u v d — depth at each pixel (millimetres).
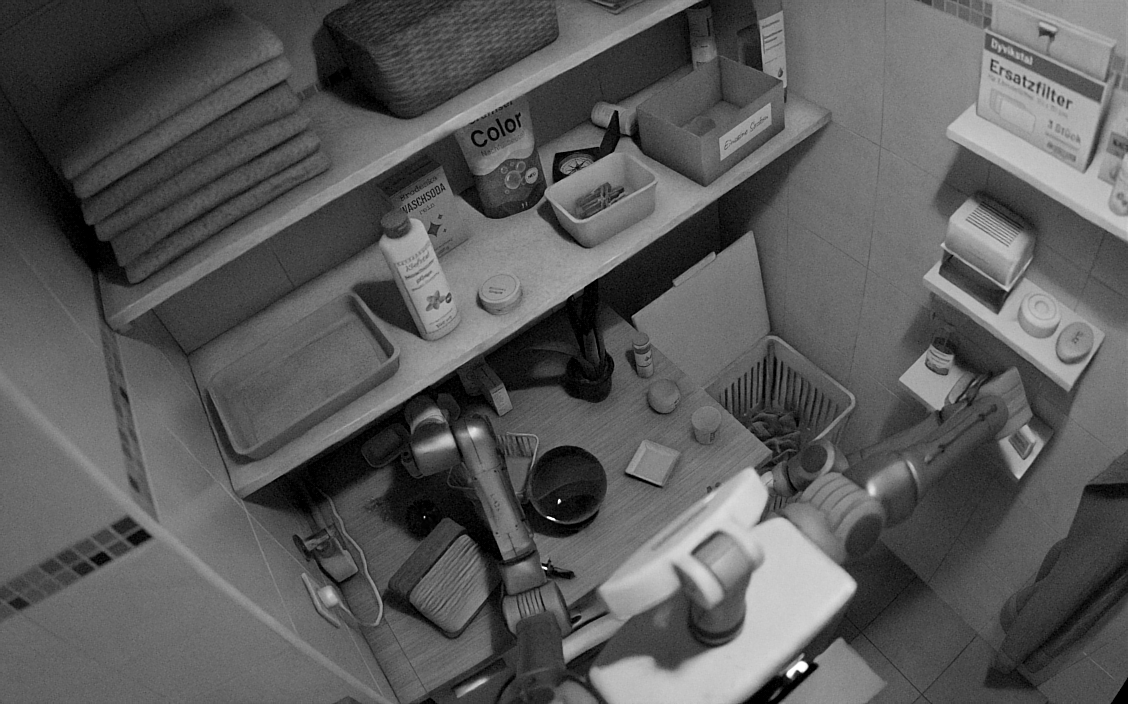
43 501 616
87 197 923
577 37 1125
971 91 986
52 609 687
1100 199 725
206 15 1101
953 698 1450
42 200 955
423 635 1310
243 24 966
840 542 801
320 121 1171
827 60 1280
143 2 1043
